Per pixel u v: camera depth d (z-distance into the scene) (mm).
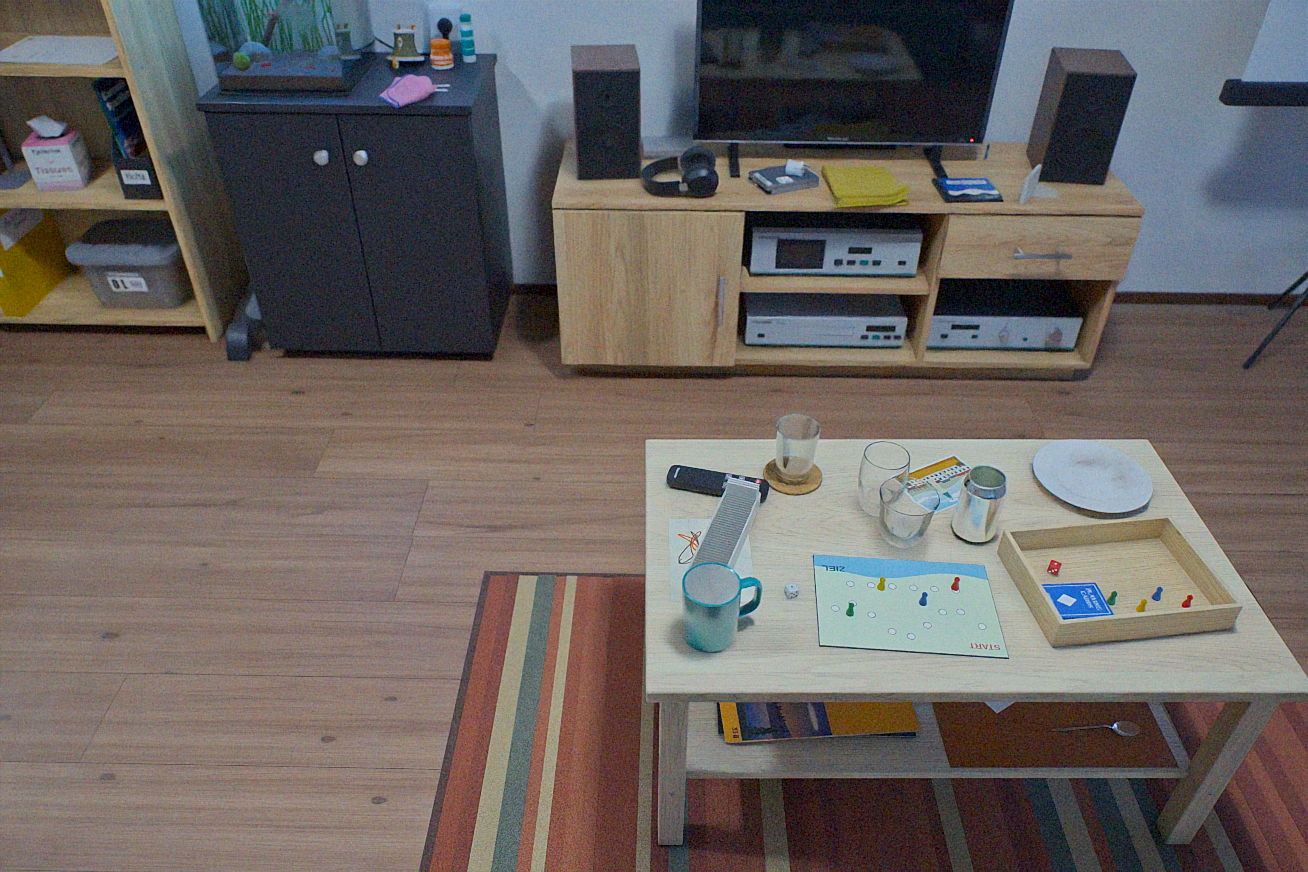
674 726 1373
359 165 2331
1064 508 1588
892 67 2328
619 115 2301
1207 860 1552
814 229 2425
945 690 1299
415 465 2332
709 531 1494
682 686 1301
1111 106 2268
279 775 1668
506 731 1735
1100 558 1489
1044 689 1301
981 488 1460
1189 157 2691
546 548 2109
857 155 2535
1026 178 2263
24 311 2737
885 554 1501
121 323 2738
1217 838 1582
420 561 2076
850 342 2593
